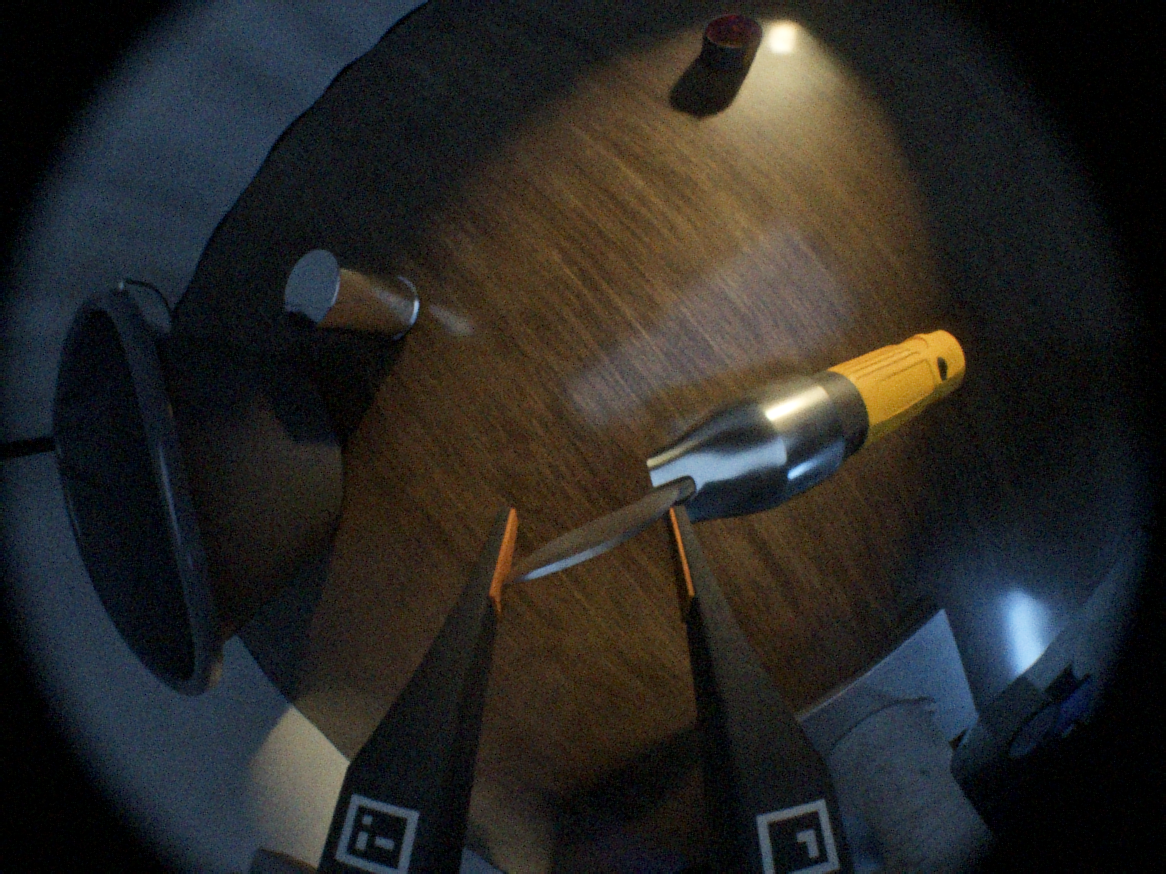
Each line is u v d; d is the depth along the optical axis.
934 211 0.259
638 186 0.312
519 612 0.381
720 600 0.084
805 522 0.326
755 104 0.279
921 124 0.242
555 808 0.426
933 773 0.209
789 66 0.262
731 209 0.302
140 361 0.140
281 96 0.307
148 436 0.139
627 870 0.436
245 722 0.398
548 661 0.385
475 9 0.301
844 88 0.254
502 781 0.430
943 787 0.189
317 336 0.381
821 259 0.294
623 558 0.357
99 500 0.237
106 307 0.141
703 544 0.344
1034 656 0.279
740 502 0.136
